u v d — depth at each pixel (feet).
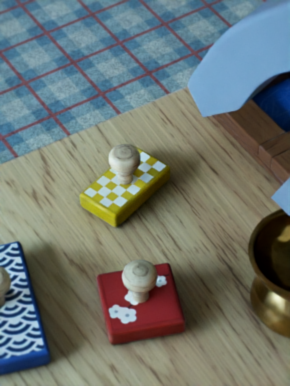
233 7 6.467
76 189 2.209
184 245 2.111
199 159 2.262
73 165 2.253
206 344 1.960
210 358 1.940
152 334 1.956
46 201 2.188
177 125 2.328
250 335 1.972
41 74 6.088
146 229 2.138
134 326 1.940
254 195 2.195
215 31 6.323
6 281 1.920
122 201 2.135
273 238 1.990
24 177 2.232
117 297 1.981
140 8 6.466
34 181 2.224
